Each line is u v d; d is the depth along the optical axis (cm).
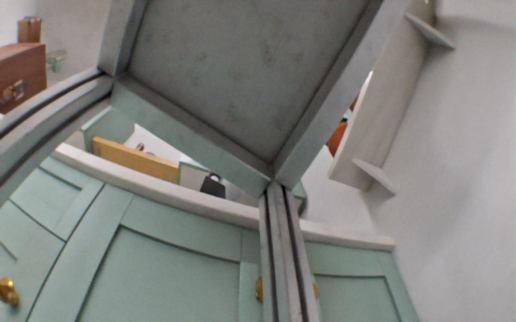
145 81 26.3
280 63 25.4
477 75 21.8
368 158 54.5
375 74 43.4
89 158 33.4
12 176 8.4
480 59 20.3
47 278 16.4
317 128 25.4
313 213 96.6
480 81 21.1
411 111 45.1
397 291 33.1
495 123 17.6
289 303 15.3
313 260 35.8
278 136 30.2
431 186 35.2
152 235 29.6
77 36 174.2
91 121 94.9
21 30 96.3
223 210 36.4
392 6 17.4
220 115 28.8
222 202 37.8
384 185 49.5
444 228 28.9
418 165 40.6
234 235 35.4
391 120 48.7
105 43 19.9
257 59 25.2
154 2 21.3
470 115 24.7
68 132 16.0
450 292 22.5
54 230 21.5
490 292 12.7
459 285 20.8
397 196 46.8
